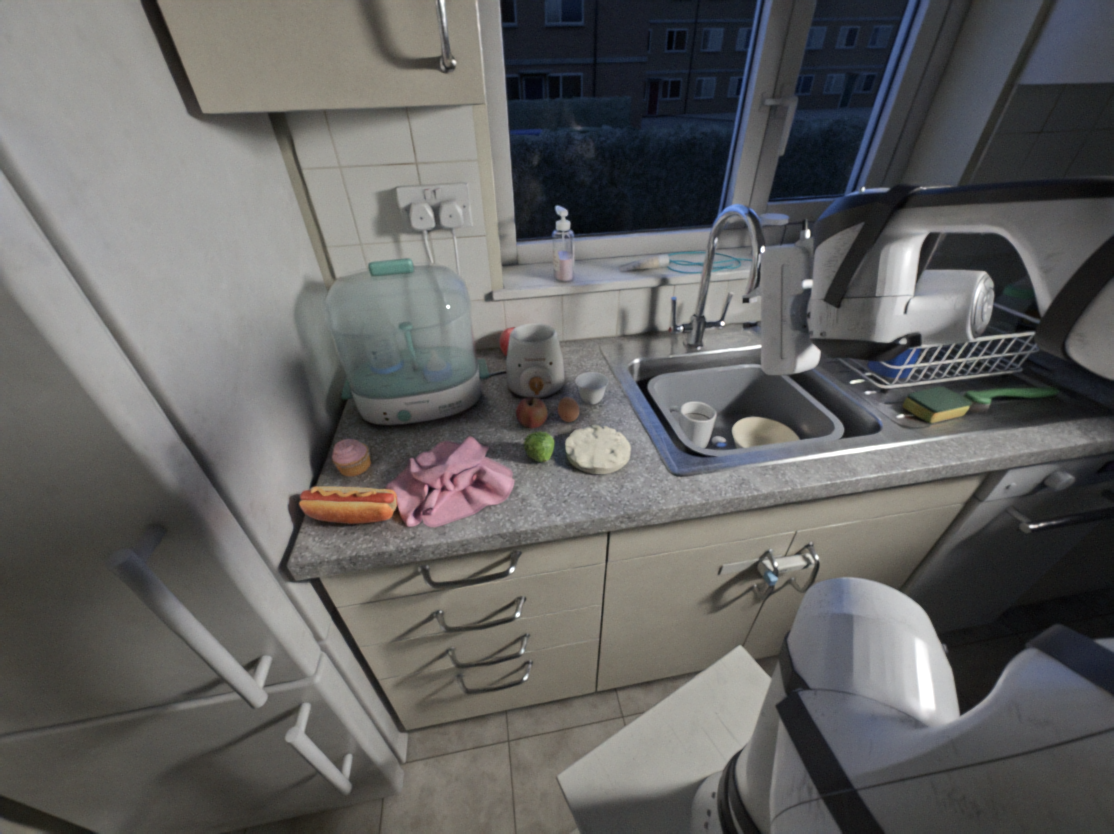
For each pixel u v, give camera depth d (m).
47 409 0.392
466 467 0.759
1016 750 0.221
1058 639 0.240
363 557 0.658
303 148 0.858
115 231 0.427
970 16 1.066
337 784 0.840
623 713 1.264
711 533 0.844
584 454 0.792
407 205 0.915
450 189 0.911
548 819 1.083
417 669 0.951
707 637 1.100
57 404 0.391
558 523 0.692
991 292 0.470
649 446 0.836
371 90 0.573
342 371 1.029
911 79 1.136
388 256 0.998
